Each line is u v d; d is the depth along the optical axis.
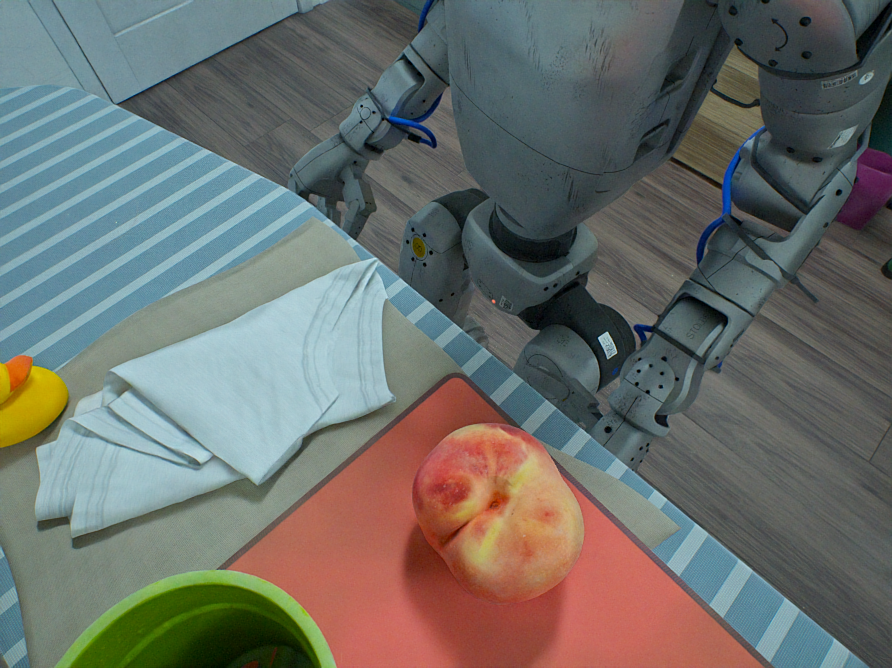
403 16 2.147
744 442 1.273
